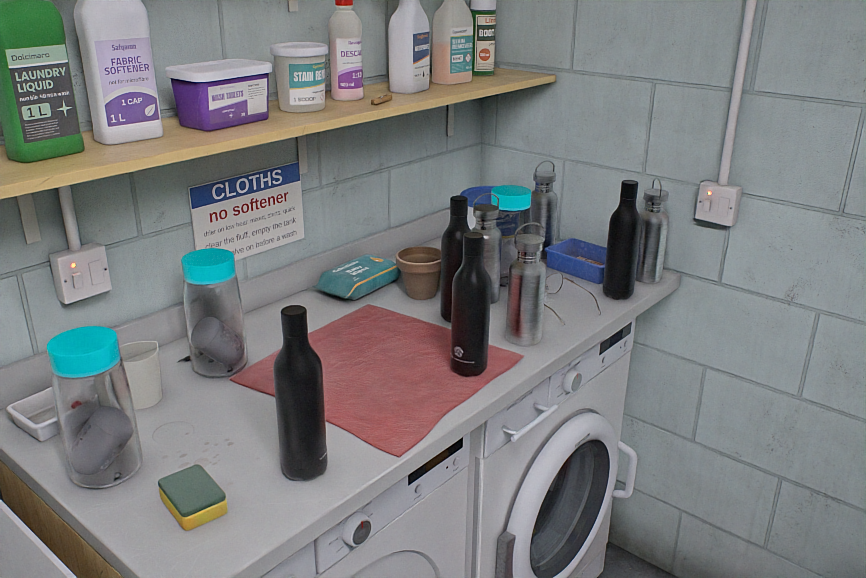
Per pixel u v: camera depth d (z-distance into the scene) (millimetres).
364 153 1851
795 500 1882
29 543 1104
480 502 1534
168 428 1277
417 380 1420
